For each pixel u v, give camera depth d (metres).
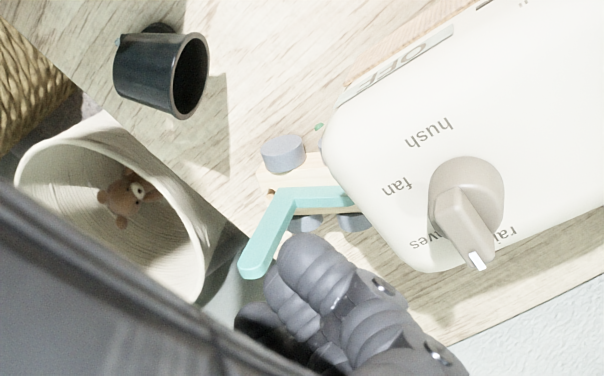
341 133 0.166
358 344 0.070
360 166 0.165
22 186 0.883
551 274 0.271
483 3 0.154
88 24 0.259
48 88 0.930
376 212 0.176
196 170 0.298
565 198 0.150
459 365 0.065
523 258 0.270
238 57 0.248
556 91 0.132
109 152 0.751
